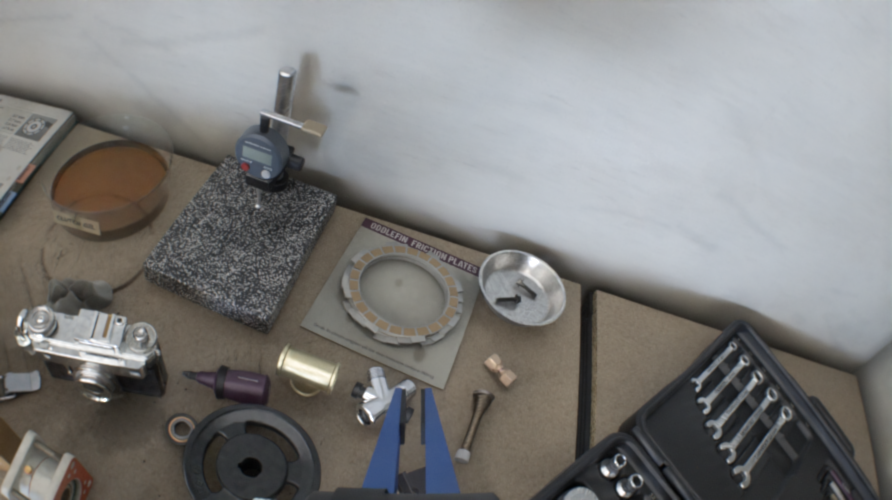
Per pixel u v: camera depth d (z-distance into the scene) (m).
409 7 0.550
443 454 0.209
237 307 0.562
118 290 0.561
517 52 0.568
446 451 0.211
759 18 0.476
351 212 0.738
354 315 0.626
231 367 0.549
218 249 0.601
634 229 0.711
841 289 0.712
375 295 0.659
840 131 0.538
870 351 0.800
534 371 0.652
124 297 0.558
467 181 0.704
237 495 0.433
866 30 0.442
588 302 0.773
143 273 0.586
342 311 0.632
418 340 0.621
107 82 0.669
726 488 0.572
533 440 0.591
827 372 0.802
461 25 0.557
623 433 0.570
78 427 0.448
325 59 0.610
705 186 0.641
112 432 0.459
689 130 0.592
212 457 0.481
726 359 0.724
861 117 0.516
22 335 0.447
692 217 0.679
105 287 0.541
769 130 0.566
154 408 0.492
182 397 0.510
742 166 0.609
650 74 0.555
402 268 0.697
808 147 0.566
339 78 0.626
